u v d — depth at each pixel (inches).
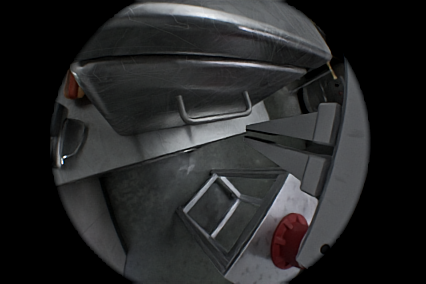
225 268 14.61
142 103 6.56
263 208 18.40
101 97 4.98
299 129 3.58
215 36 3.81
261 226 16.43
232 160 53.57
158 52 3.86
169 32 3.26
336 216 2.25
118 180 37.79
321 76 60.38
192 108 9.18
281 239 16.27
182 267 39.25
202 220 44.80
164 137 12.18
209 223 45.48
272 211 17.49
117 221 35.50
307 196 20.77
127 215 36.86
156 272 36.09
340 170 2.31
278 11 4.93
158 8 2.71
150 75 4.74
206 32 3.59
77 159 9.25
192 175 46.46
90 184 26.87
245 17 3.78
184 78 5.57
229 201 49.82
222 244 45.66
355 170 2.07
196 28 3.40
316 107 68.22
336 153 2.40
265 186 57.38
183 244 40.98
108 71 3.85
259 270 15.16
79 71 3.46
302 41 5.17
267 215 17.07
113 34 2.73
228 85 7.31
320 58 6.48
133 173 39.74
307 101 71.33
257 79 7.48
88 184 25.90
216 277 42.35
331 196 2.41
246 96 8.66
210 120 7.34
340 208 2.21
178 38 3.54
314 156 3.09
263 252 15.85
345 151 2.26
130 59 3.97
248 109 8.53
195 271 40.38
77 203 19.18
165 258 38.09
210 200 47.19
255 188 55.24
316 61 6.75
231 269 13.92
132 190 38.74
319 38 6.31
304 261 2.61
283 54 5.55
